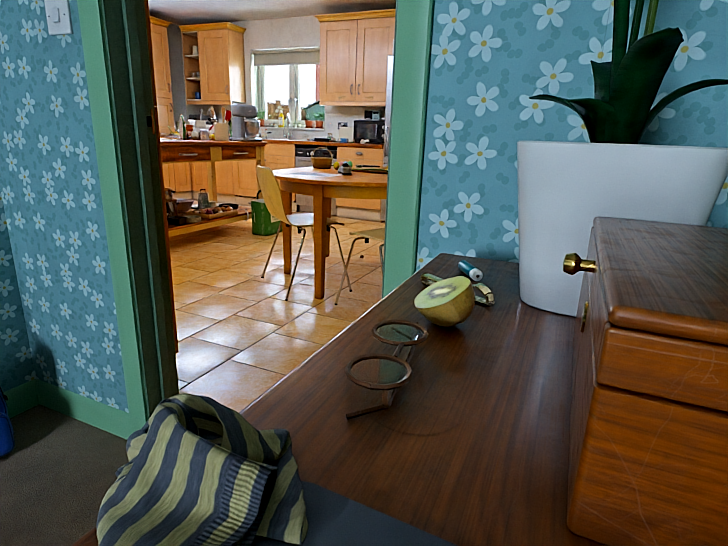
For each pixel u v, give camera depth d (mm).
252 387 1819
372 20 5205
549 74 754
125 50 1171
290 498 205
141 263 1311
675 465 179
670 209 397
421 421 283
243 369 1955
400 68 840
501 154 814
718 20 652
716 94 673
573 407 278
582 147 406
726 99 669
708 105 680
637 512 190
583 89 740
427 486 230
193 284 3014
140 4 1190
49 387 1608
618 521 194
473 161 837
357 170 3272
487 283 565
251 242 4235
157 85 6067
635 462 185
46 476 1317
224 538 177
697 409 172
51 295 1478
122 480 197
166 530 180
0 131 1381
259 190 4610
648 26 461
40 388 1628
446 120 839
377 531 200
